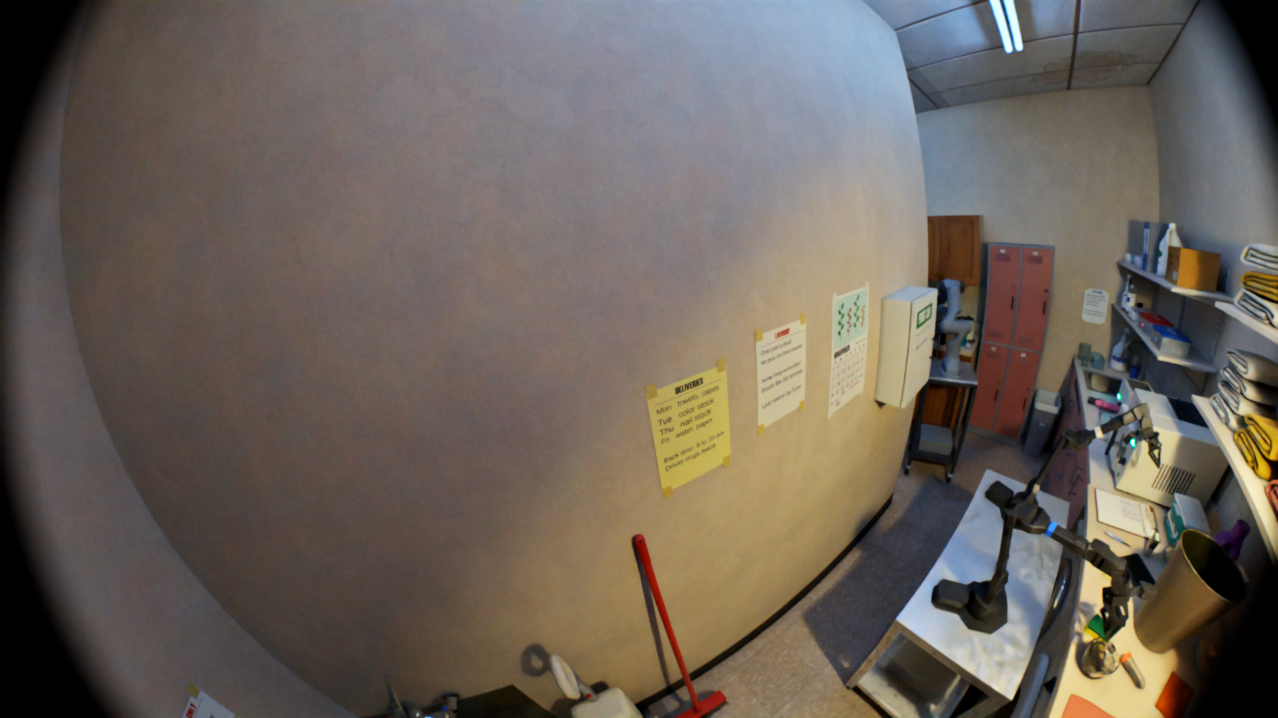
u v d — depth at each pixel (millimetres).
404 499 457
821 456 1081
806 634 1186
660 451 702
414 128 374
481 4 359
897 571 1340
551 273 528
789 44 689
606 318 590
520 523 574
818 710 791
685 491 767
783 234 773
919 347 1085
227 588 237
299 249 321
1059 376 1504
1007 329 1766
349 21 260
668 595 834
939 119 1950
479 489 525
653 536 748
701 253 663
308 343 350
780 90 697
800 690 911
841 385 1047
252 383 300
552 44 438
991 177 1731
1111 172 782
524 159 469
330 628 371
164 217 160
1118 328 978
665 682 993
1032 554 578
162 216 157
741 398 797
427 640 494
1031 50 707
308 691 297
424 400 459
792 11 677
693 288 668
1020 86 1104
